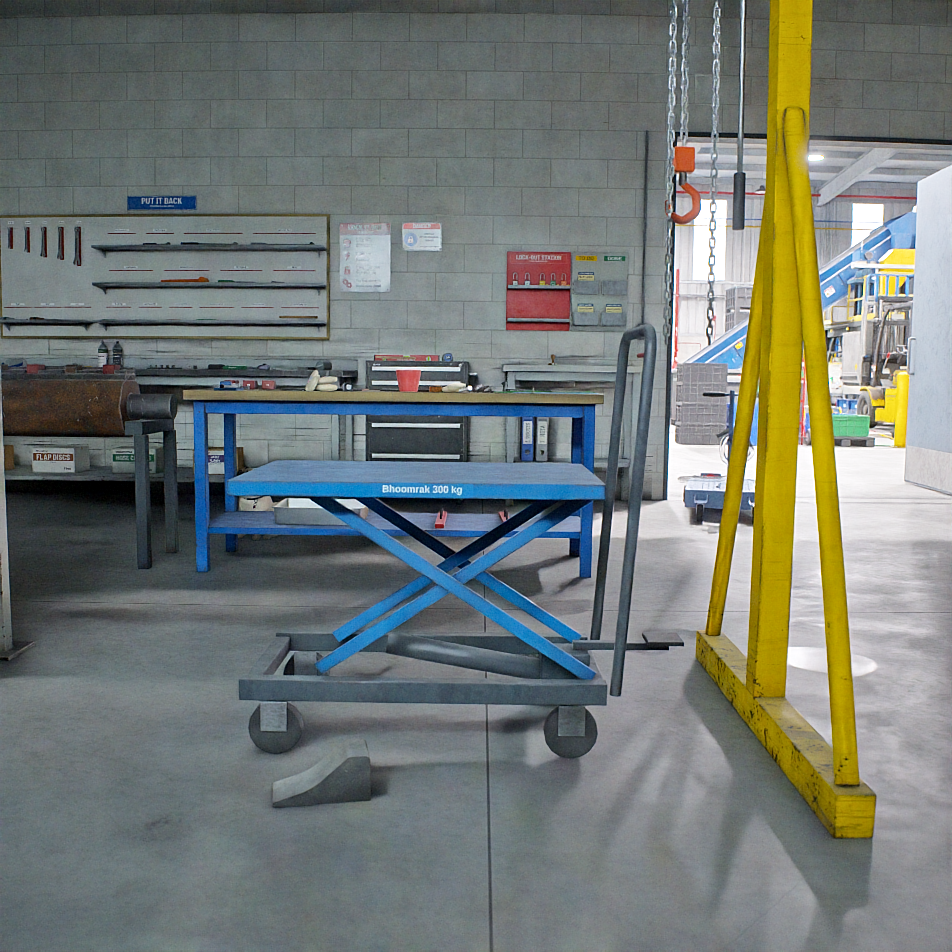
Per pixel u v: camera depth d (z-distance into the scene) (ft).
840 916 4.978
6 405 13.833
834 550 6.276
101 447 22.438
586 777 6.789
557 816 6.171
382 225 21.843
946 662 9.591
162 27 21.411
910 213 74.833
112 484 22.527
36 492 22.502
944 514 20.481
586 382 22.202
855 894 5.197
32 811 6.078
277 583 13.024
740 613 11.622
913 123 21.519
